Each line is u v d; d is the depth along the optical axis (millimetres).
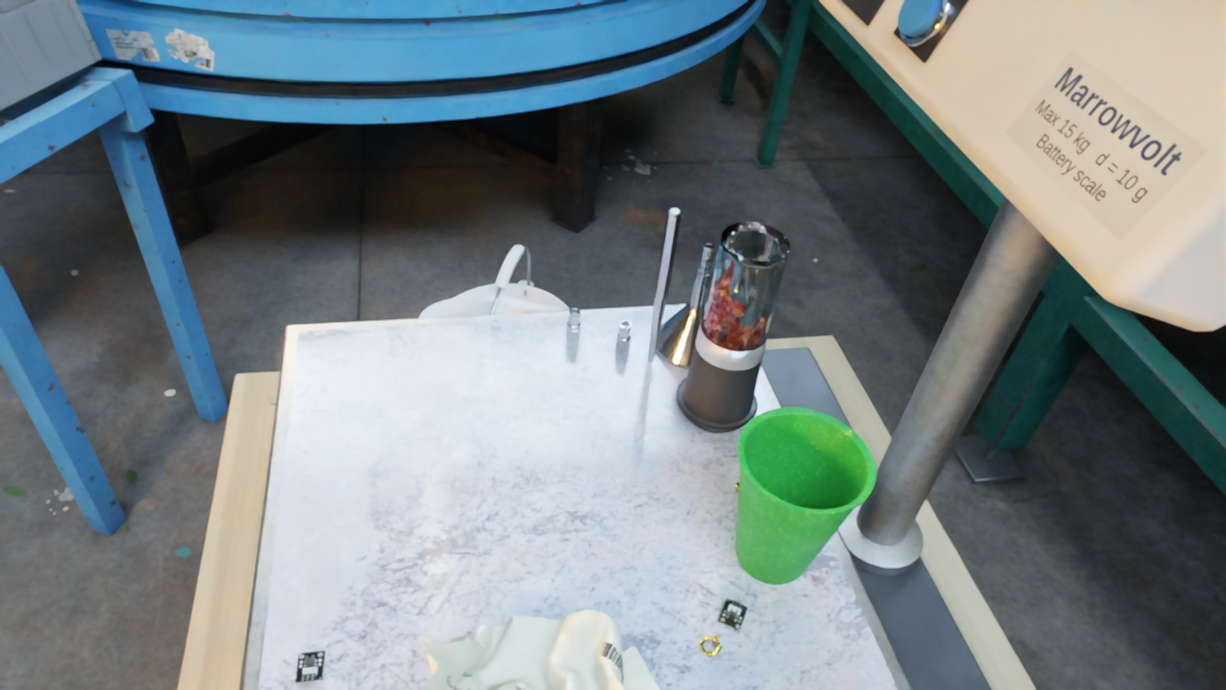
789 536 516
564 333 741
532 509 600
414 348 710
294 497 590
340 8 1334
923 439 558
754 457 555
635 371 714
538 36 1470
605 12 1529
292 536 567
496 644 517
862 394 846
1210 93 273
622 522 599
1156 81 290
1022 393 1629
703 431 670
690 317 712
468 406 667
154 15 1341
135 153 1315
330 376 678
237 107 1426
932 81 386
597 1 1490
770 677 524
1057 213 314
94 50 1231
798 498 583
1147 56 294
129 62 1386
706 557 584
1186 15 285
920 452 566
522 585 555
